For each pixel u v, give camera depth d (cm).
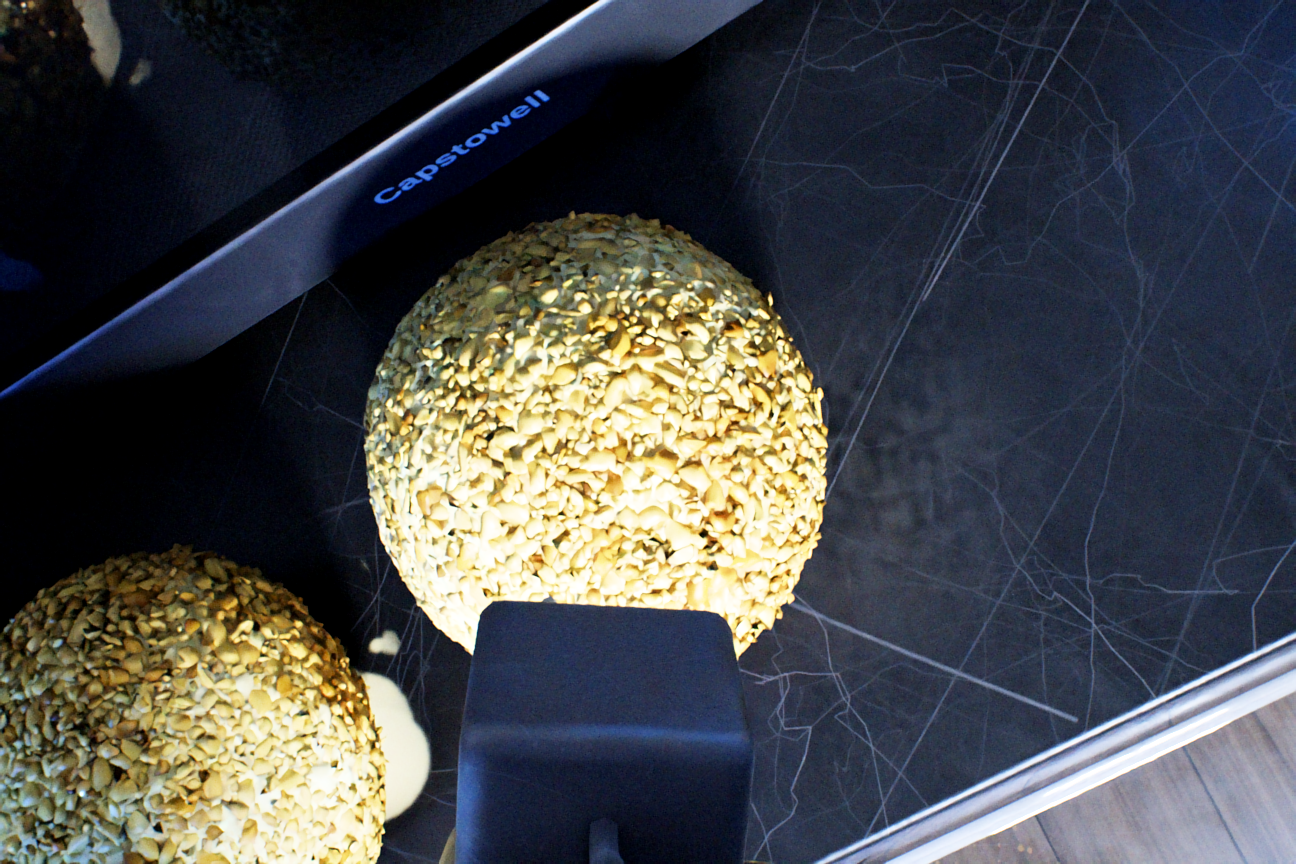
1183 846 124.5
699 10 40.3
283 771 38.6
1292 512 38.0
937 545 40.6
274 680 39.2
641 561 34.3
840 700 41.1
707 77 43.5
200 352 45.5
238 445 47.2
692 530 34.3
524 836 17.5
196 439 47.7
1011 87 40.9
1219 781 124.0
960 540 40.4
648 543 34.2
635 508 34.0
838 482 41.5
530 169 44.9
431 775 44.5
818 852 41.0
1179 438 38.9
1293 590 37.9
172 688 38.1
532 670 18.5
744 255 42.8
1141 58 39.9
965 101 41.2
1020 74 40.8
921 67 41.6
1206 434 38.7
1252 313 38.6
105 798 37.3
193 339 44.5
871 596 41.0
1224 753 124.1
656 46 41.0
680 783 17.4
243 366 47.4
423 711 44.7
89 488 48.8
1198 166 39.3
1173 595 38.7
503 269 36.4
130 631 38.6
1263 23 39.0
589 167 44.4
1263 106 38.9
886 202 41.7
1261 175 38.8
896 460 41.1
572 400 34.3
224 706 38.2
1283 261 38.5
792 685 41.5
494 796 17.4
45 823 37.4
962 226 41.0
